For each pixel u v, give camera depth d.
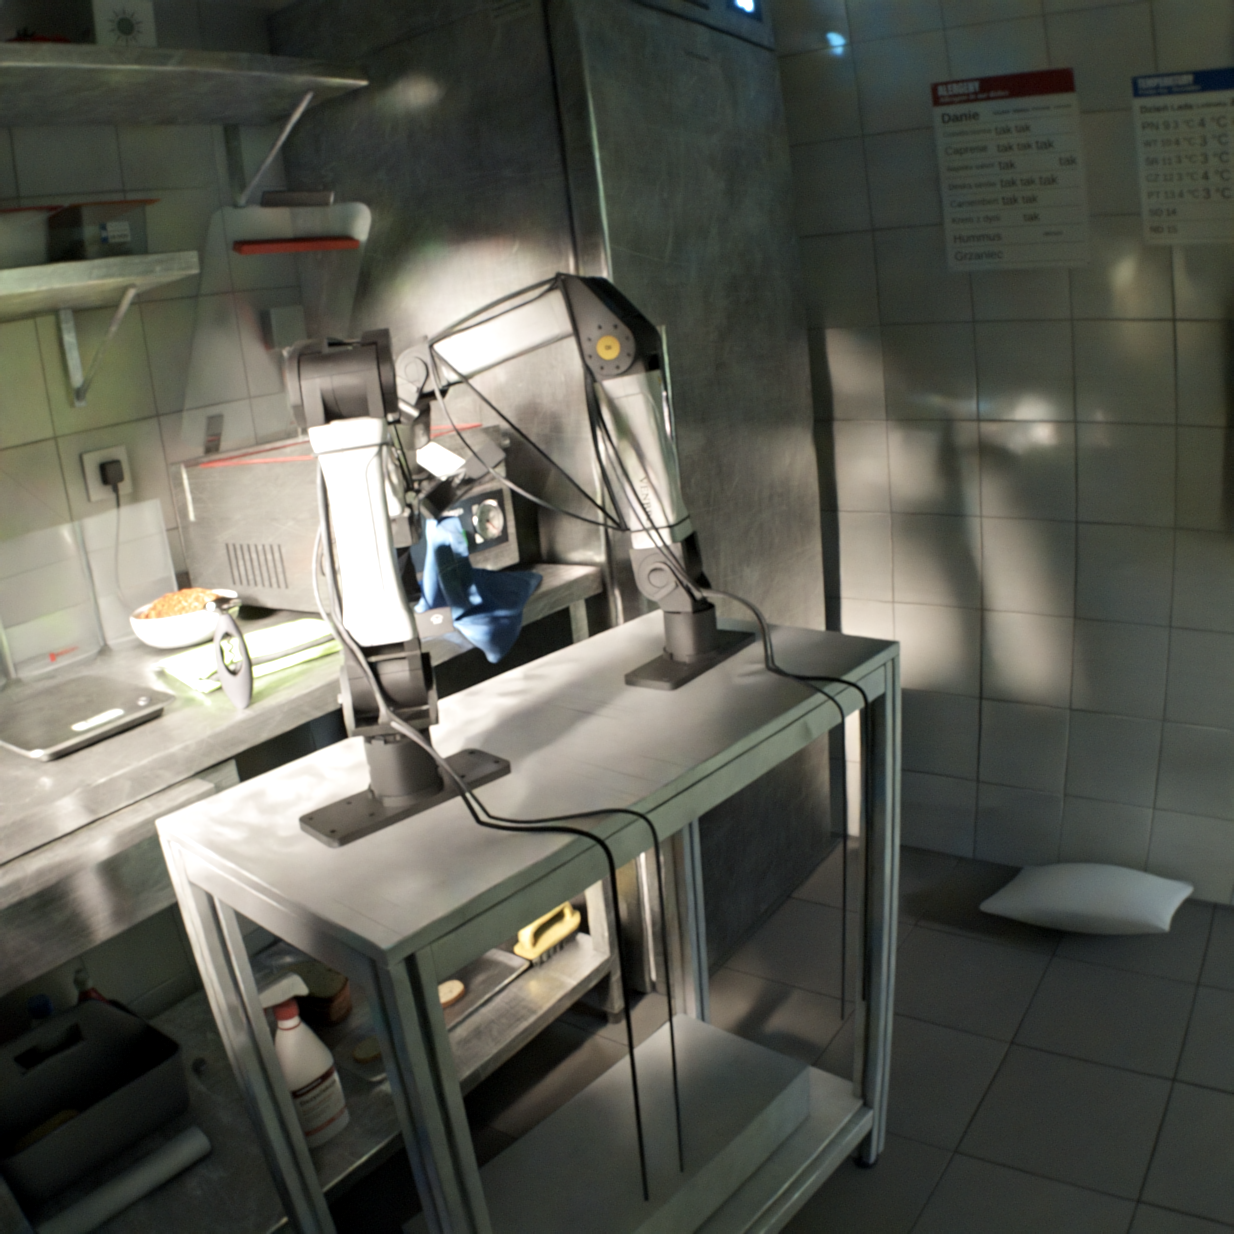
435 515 1.278
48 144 1.458
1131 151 1.611
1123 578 1.907
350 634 0.898
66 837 0.999
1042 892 1.937
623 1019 1.945
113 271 1.311
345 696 0.914
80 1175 1.385
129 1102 1.444
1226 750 1.869
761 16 1.787
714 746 0.989
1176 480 1.780
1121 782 2.037
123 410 1.662
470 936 0.777
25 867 0.945
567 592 1.601
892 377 2.074
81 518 1.630
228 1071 1.638
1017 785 2.195
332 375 0.851
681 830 1.533
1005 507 2.018
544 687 1.212
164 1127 1.506
